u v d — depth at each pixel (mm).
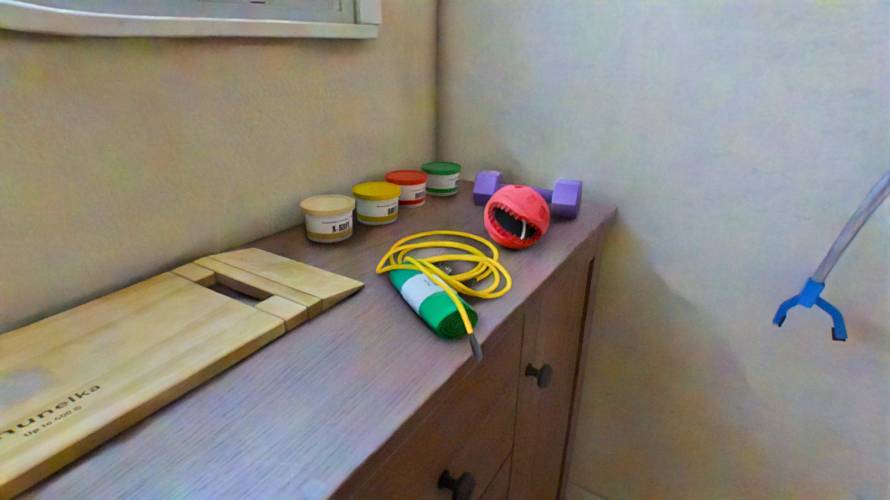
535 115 943
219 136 645
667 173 844
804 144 723
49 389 376
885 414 782
